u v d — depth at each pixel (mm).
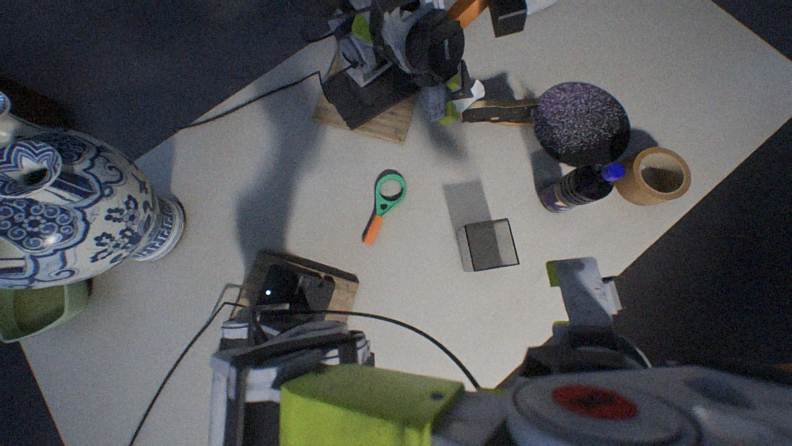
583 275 212
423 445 85
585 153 554
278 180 565
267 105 602
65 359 505
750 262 1205
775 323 1151
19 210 307
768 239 1223
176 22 1570
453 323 498
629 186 510
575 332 174
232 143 586
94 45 1553
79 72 1518
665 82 585
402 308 506
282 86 611
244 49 1517
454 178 555
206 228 548
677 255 1220
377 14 284
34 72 1527
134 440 472
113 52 1539
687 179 492
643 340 1153
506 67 605
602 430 65
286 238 539
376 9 278
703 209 1259
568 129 566
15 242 307
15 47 1567
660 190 531
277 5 1573
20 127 333
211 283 525
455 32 303
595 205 535
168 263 536
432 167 561
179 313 516
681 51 600
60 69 1526
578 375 99
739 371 92
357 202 550
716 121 564
